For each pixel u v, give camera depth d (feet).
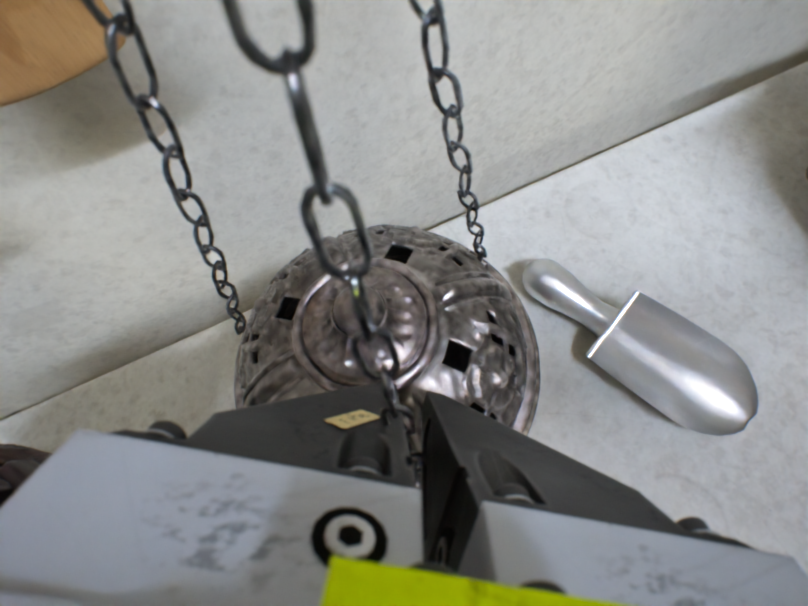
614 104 1.103
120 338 1.056
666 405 0.816
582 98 1.034
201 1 0.567
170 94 0.645
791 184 0.974
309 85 0.724
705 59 1.106
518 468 0.272
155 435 0.216
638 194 0.997
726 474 0.784
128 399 0.924
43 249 0.770
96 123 0.636
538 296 0.873
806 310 0.874
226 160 0.775
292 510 0.183
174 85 0.637
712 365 0.819
